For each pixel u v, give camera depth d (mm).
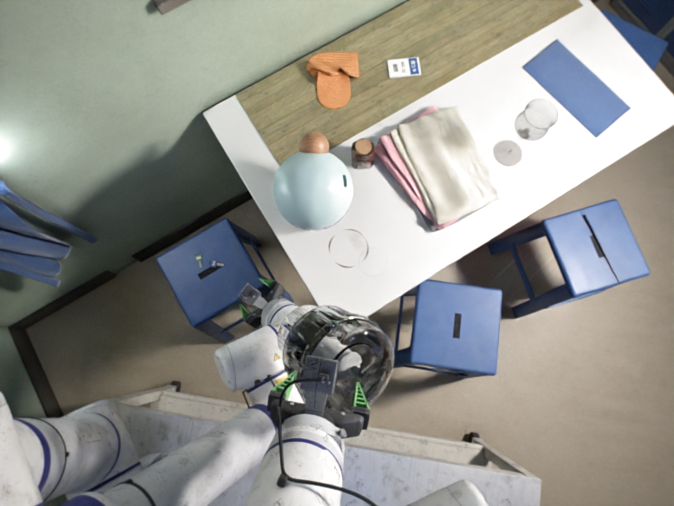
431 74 1265
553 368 1786
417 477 1166
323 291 1136
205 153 1466
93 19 842
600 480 1693
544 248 1895
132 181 1377
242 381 922
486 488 1158
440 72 1266
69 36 845
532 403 1759
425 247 1157
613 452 1714
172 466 636
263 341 954
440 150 1174
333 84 1258
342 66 1270
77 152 1132
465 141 1197
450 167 1160
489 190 1145
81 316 1862
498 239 1907
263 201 1192
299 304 1859
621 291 1850
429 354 1370
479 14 1306
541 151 1211
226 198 1853
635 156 1980
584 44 1282
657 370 1778
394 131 1199
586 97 1242
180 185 1557
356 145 1133
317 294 1135
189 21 969
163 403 1570
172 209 1678
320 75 1239
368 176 1203
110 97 1034
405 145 1191
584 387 1768
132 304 1870
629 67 1263
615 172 1965
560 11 1305
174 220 1767
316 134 1022
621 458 1709
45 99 940
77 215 1373
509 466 1298
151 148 1286
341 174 1015
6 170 1052
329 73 1221
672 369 1778
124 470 964
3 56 808
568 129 1224
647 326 1817
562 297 1475
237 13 1023
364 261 1151
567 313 1833
